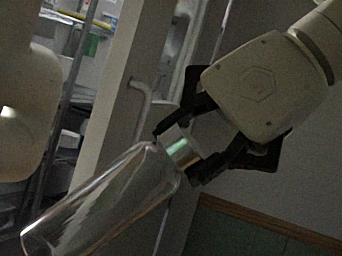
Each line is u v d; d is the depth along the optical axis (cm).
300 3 229.1
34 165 103.9
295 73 73.2
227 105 73.0
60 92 103.7
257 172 233.1
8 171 100.3
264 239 232.2
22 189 479.9
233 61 74.9
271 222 231.4
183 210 239.7
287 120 71.8
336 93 226.4
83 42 392.3
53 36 454.0
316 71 73.2
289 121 72.1
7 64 94.2
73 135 457.0
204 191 237.8
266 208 232.4
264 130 71.4
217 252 236.3
